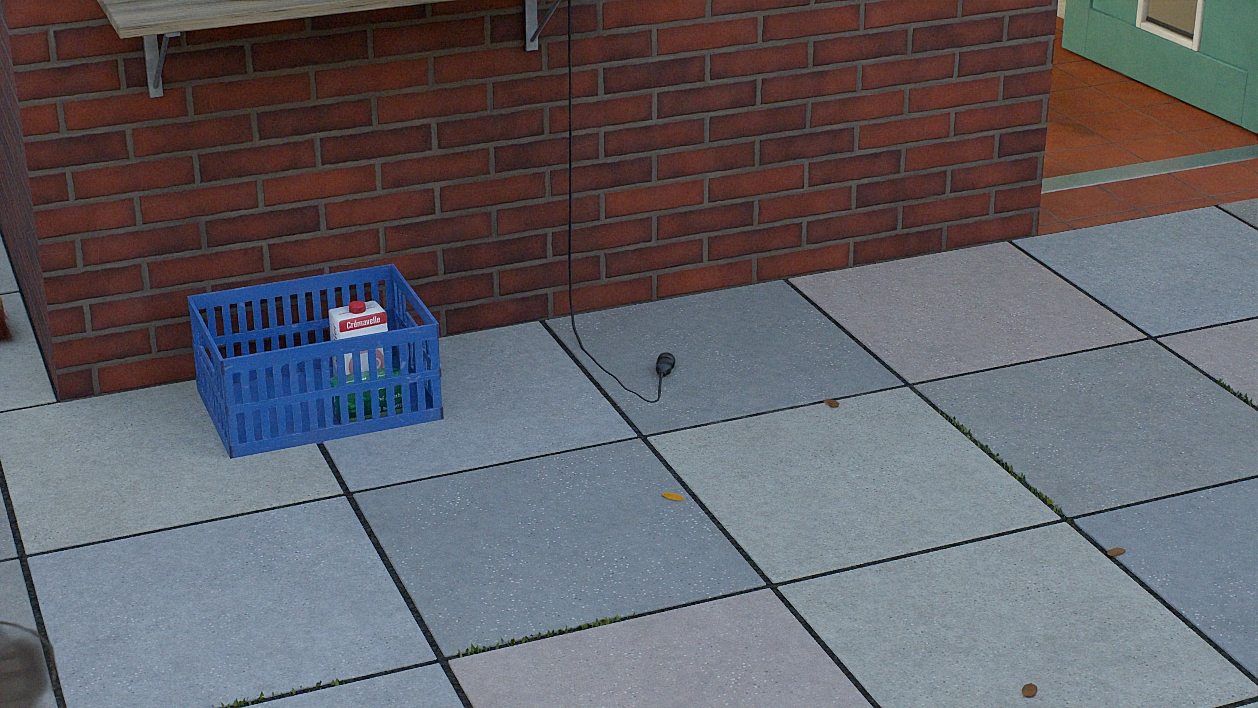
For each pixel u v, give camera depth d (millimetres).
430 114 3962
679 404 3890
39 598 3294
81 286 3840
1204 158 5060
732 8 4113
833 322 4223
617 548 3420
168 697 3048
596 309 4279
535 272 4189
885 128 4364
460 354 4088
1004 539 3442
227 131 3823
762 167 4289
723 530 3478
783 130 4272
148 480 3637
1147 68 5539
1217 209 4760
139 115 3749
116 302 3878
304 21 3793
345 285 3979
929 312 4257
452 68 3940
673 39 4091
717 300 4316
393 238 4039
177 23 3411
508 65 3981
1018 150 4517
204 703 3034
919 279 4409
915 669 3103
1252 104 5197
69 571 3366
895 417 3838
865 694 3051
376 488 3614
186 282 3914
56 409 3884
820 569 3360
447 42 3915
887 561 3386
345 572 3359
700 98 4168
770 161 4291
